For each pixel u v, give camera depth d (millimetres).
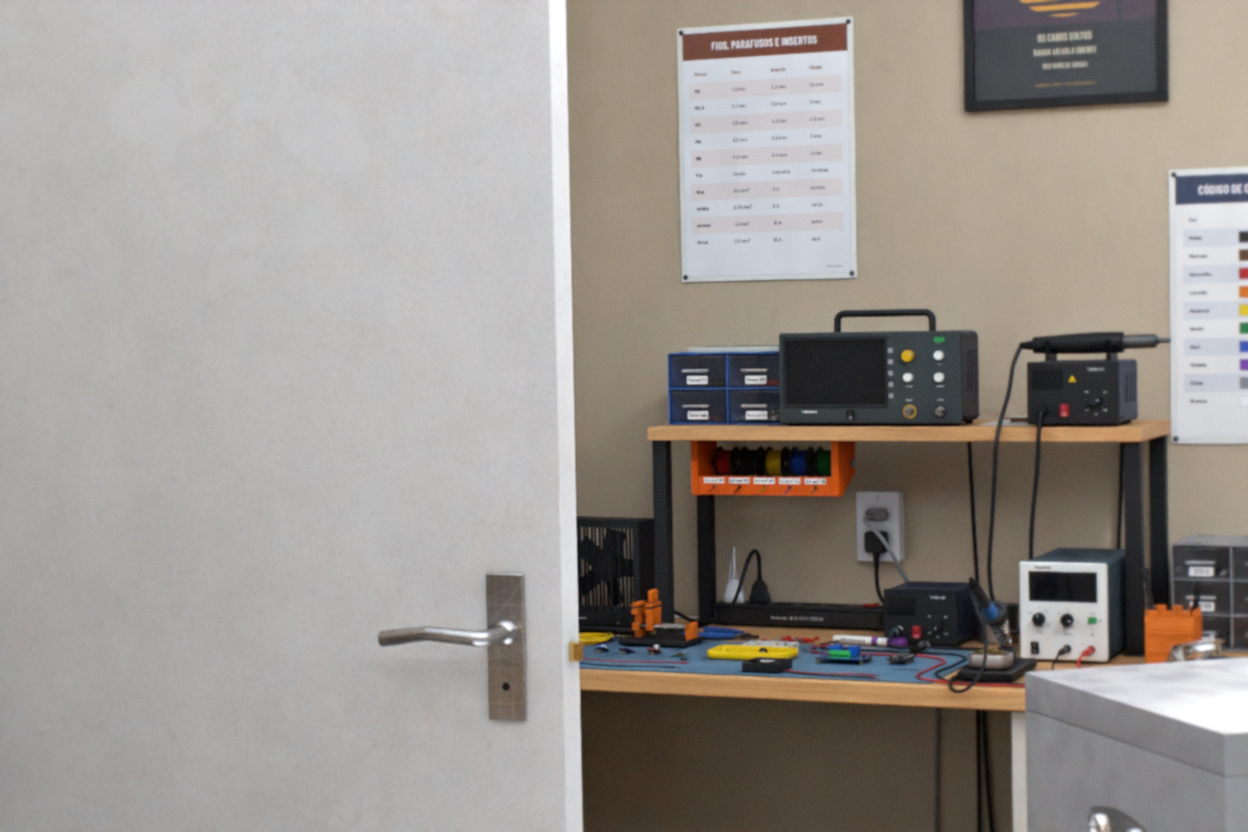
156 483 2635
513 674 2471
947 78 4070
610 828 4381
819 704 4212
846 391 3905
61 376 2676
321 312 2544
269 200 2562
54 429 2683
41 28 2664
